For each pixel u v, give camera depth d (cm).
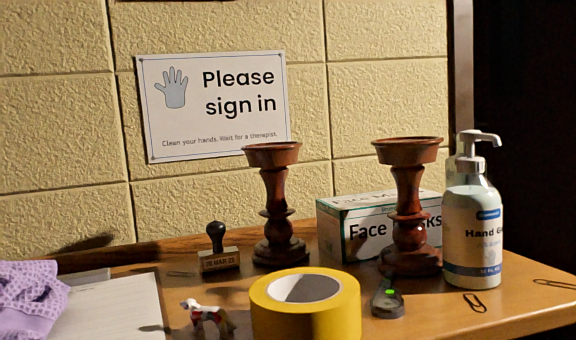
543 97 189.6
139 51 79.0
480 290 53.7
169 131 81.8
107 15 76.8
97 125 78.5
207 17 81.5
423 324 46.6
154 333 47.8
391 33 92.3
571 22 173.8
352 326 43.0
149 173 82.1
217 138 84.4
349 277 48.1
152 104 80.3
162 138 81.6
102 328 49.9
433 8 94.3
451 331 44.9
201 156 84.0
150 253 75.7
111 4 76.8
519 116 202.6
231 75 83.7
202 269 65.6
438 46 95.7
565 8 175.4
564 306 48.6
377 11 90.8
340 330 41.8
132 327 49.6
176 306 55.6
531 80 194.3
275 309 41.7
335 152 92.0
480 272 53.0
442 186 100.5
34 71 74.7
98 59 77.3
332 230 68.1
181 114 82.0
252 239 80.6
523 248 209.4
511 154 209.6
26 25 73.6
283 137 88.1
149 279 64.2
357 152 93.4
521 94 199.8
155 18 79.0
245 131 85.8
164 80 80.4
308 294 50.5
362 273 61.9
